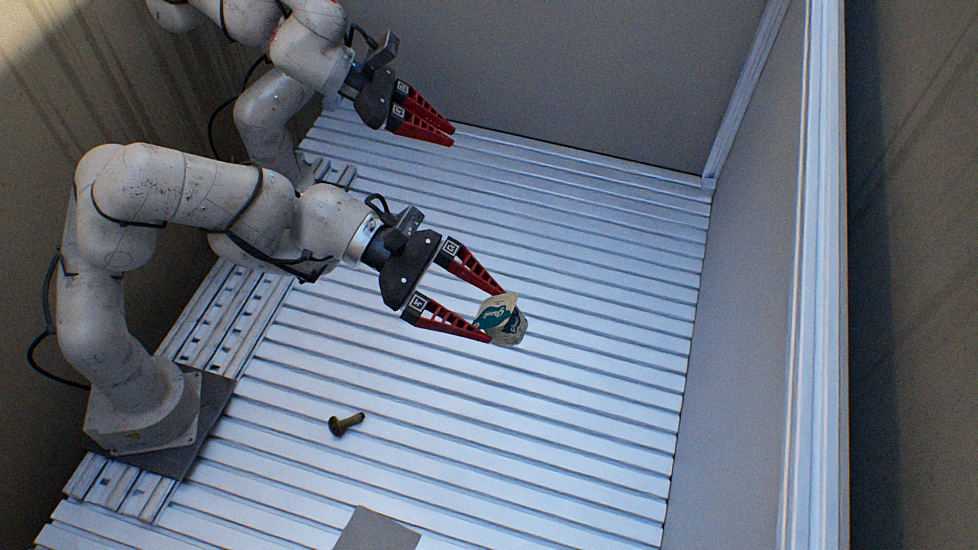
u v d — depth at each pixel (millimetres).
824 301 543
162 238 1273
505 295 906
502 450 1110
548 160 1500
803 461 462
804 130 671
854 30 921
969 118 531
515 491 1070
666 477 1100
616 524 1043
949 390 461
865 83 815
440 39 1402
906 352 537
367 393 1163
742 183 1127
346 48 986
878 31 815
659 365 1206
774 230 821
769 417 650
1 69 871
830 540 432
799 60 924
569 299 1285
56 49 944
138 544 1011
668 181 1478
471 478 1081
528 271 1321
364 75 995
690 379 1147
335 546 1015
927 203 567
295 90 1165
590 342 1231
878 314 608
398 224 802
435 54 1436
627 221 1401
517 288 1297
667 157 1471
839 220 592
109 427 1001
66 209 1033
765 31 1156
